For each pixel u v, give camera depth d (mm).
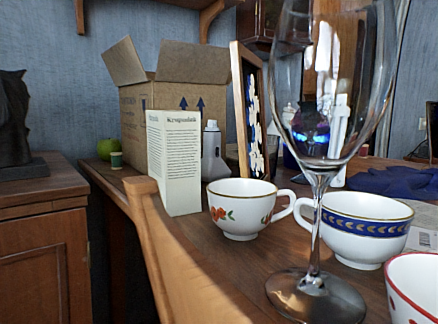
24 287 462
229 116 1192
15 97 525
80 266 501
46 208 458
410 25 1826
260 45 1088
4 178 496
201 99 649
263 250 329
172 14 999
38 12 801
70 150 888
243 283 269
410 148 2091
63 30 834
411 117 2029
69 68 855
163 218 194
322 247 338
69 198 474
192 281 126
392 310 175
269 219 346
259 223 335
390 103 1868
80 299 510
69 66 854
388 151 1934
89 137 911
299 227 392
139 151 697
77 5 813
